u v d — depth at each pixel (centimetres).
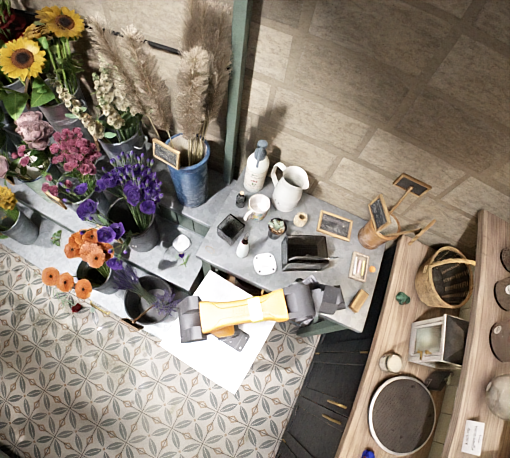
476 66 58.5
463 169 84.4
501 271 78.6
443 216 105.2
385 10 58.6
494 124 67.6
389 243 136.9
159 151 100.3
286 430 148.7
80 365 161.9
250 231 119.1
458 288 105.5
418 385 91.1
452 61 60.6
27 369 156.4
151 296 161.9
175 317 159.1
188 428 154.3
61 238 171.0
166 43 93.8
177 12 81.5
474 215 97.0
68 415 149.2
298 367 174.0
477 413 61.1
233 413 160.0
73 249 130.4
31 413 146.3
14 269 180.6
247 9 67.1
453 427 60.4
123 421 152.0
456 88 65.4
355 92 80.8
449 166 86.2
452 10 51.4
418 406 88.1
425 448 87.0
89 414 151.1
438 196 98.9
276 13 70.6
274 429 158.0
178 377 165.5
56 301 175.7
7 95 83.3
